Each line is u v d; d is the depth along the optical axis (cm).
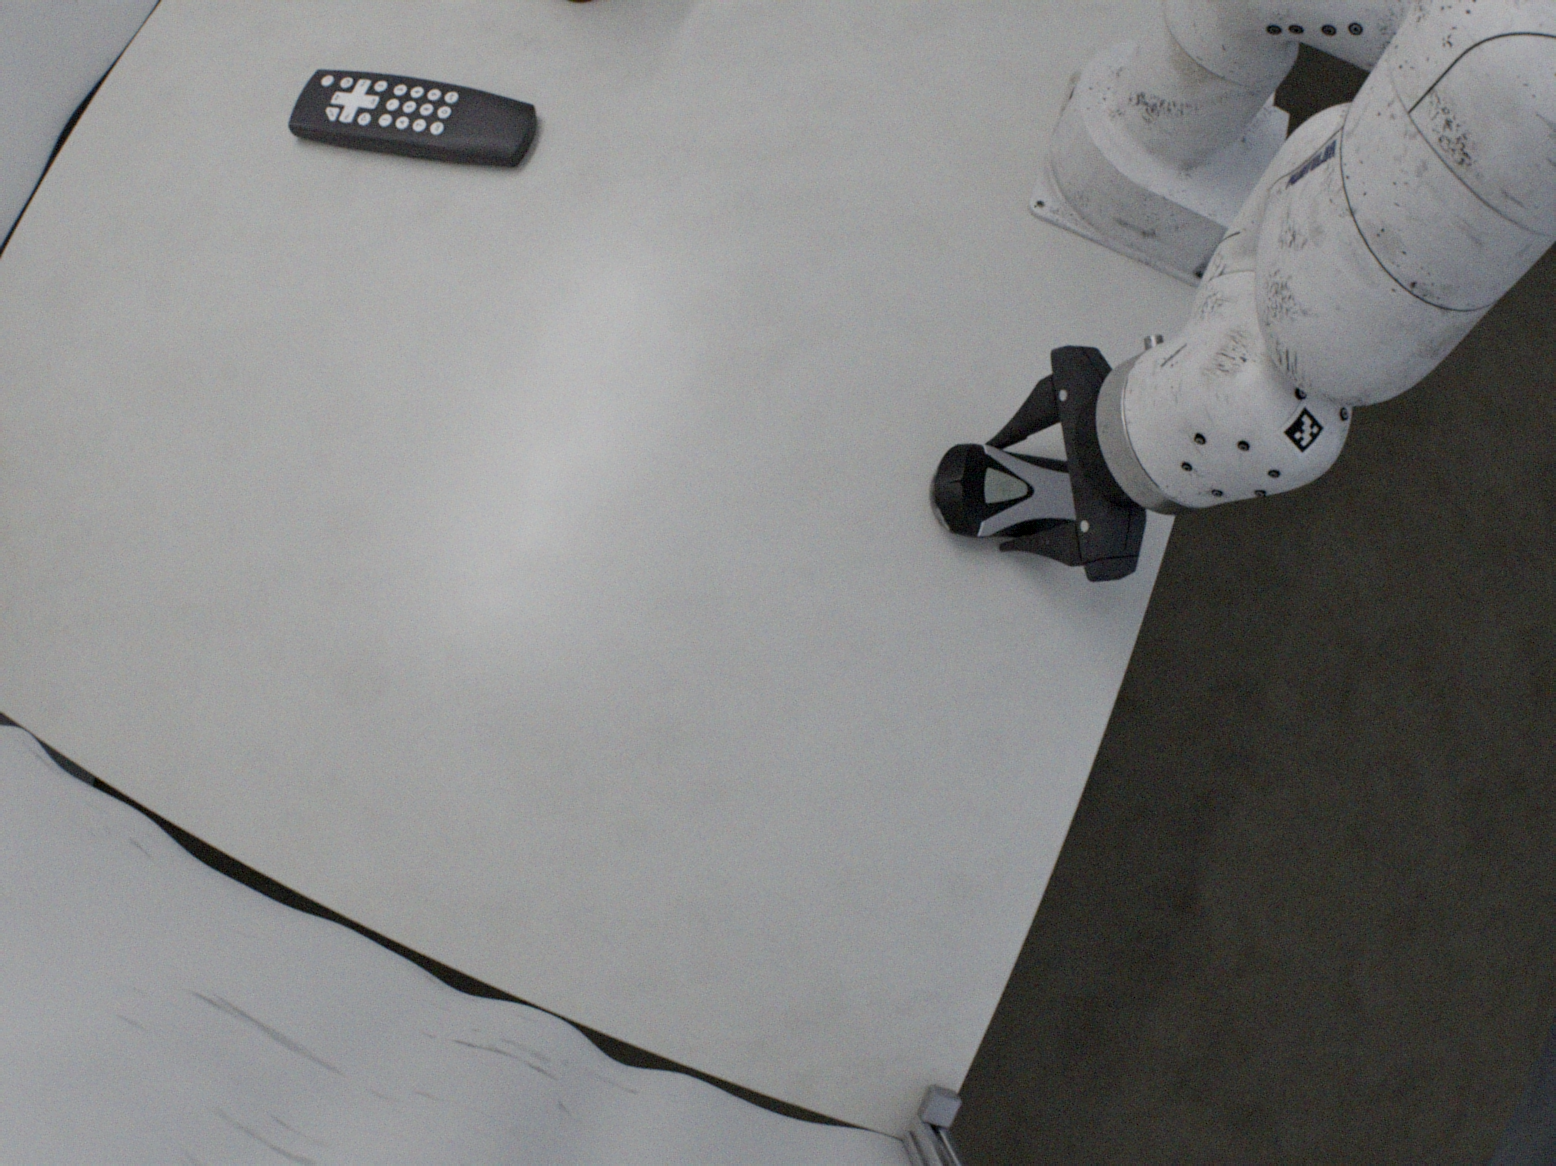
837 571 60.7
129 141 64.8
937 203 64.2
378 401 61.9
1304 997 130.5
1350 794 134.9
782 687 59.7
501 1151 37.3
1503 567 140.1
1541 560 140.4
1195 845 133.8
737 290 63.1
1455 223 23.6
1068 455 52.0
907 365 62.5
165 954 41.6
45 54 58.0
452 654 59.7
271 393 61.9
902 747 59.3
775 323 62.8
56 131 64.4
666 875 58.1
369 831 58.2
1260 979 131.0
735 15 66.2
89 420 61.6
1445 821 134.3
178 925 46.0
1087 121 57.1
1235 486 41.2
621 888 57.9
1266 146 57.3
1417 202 24.3
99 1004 32.8
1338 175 27.2
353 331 62.5
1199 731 136.1
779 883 58.1
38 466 61.1
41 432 61.5
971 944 57.7
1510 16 17.6
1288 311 31.5
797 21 66.2
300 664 59.5
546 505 61.0
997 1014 130.4
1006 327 63.0
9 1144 20.1
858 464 61.6
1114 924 132.2
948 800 58.9
